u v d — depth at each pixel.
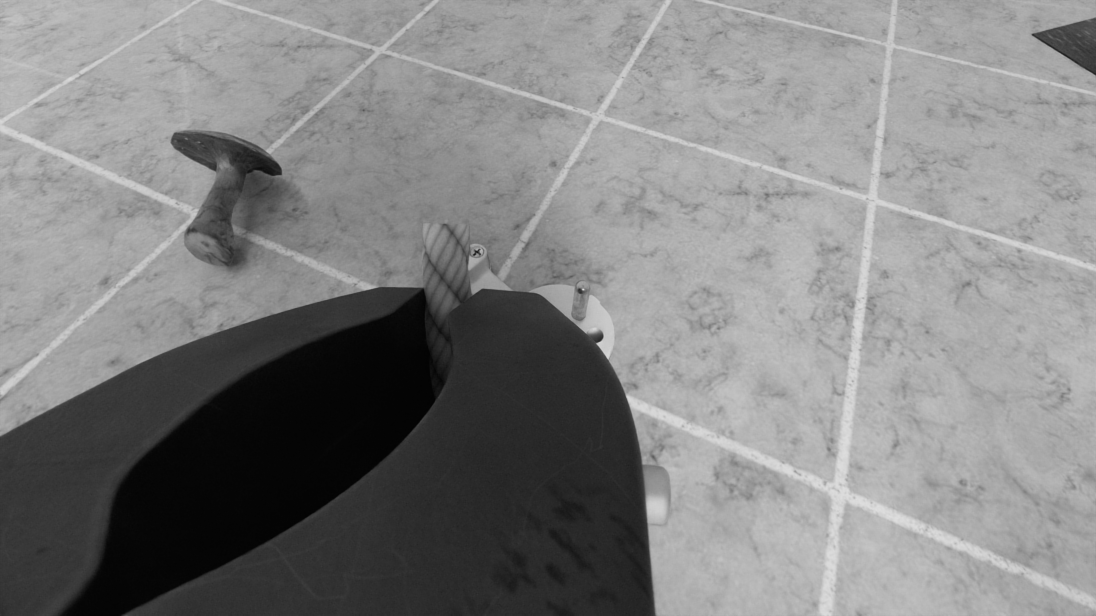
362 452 0.079
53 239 0.178
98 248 0.176
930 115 0.224
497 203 0.191
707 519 0.131
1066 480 0.137
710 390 0.150
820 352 0.158
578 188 0.196
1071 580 0.124
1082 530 0.130
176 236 0.180
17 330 0.158
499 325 0.072
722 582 0.123
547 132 0.214
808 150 0.210
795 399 0.149
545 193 0.194
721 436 0.143
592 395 0.050
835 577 0.124
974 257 0.180
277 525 0.061
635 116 0.220
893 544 0.128
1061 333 0.163
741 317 0.164
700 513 0.131
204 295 0.166
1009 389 0.152
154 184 0.194
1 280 0.168
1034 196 0.197
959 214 0.191
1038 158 0.209
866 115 0.223
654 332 0.161
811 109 0.225
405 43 0.249
